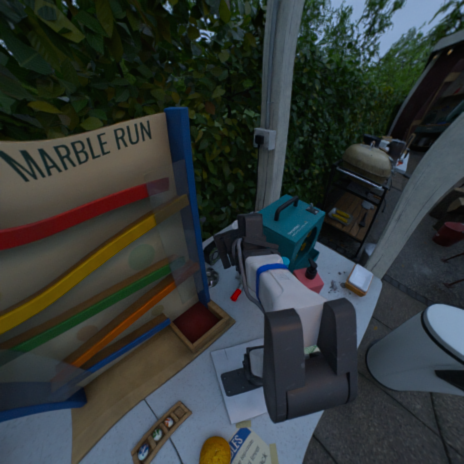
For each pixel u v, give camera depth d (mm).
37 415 399
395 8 13819
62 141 199
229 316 618
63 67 354
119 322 403
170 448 354
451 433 863
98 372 440
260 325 613
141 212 351
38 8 327
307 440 362
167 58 573
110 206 261
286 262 525
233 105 907
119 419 383
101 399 404
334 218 1929
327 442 803
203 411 417
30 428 387
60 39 357
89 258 272
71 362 335
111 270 355
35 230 192
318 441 808
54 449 363
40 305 231
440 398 942
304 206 726
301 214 686
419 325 746
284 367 153
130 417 393
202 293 590
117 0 392
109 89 492
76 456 343
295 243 581
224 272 773
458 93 5342
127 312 421
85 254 298
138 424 383
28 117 344
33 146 184
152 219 331
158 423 378
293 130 1221
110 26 377
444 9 14101
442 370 681
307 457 769
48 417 395
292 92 921
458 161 413
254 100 1118
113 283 372
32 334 261
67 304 302
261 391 449
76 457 342
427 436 843
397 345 845
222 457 325
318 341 198
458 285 1526
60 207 233
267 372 177
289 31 530
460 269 1678
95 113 424
